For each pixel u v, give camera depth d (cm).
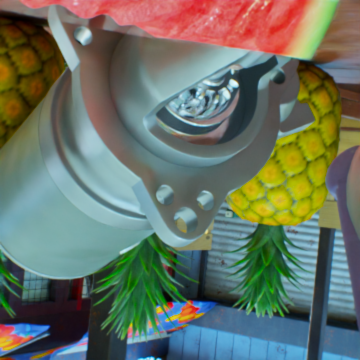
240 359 787.7
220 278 797.5
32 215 75.4
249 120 65.0
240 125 66.0
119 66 61.8
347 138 226.5
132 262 99.8
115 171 62.7
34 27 89.3
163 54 58.2
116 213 68.4
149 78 58.6
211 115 63.5
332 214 258.1
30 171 72.9
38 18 88.9
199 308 763.9
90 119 61.8
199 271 810.8
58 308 703.9
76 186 67.9
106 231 72.1
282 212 99.6
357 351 714.9
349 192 6.7
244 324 764.3
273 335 750.8
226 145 63.2
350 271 6.3
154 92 58.6
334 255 745.2
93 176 67.4
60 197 70.7
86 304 729.9
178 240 62.1
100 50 63.5
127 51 60.9
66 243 75.9
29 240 78.5
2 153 80.4
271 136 67.1
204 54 57.1
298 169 98.2
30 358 631.1
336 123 101.0
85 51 63.1
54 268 81.6
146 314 101.2
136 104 60.5
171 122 63.2
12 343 613.7
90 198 68.0
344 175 7.0
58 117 68.7
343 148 226.9
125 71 60.9
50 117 68.5
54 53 90.2
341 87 170.4
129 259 99.5
